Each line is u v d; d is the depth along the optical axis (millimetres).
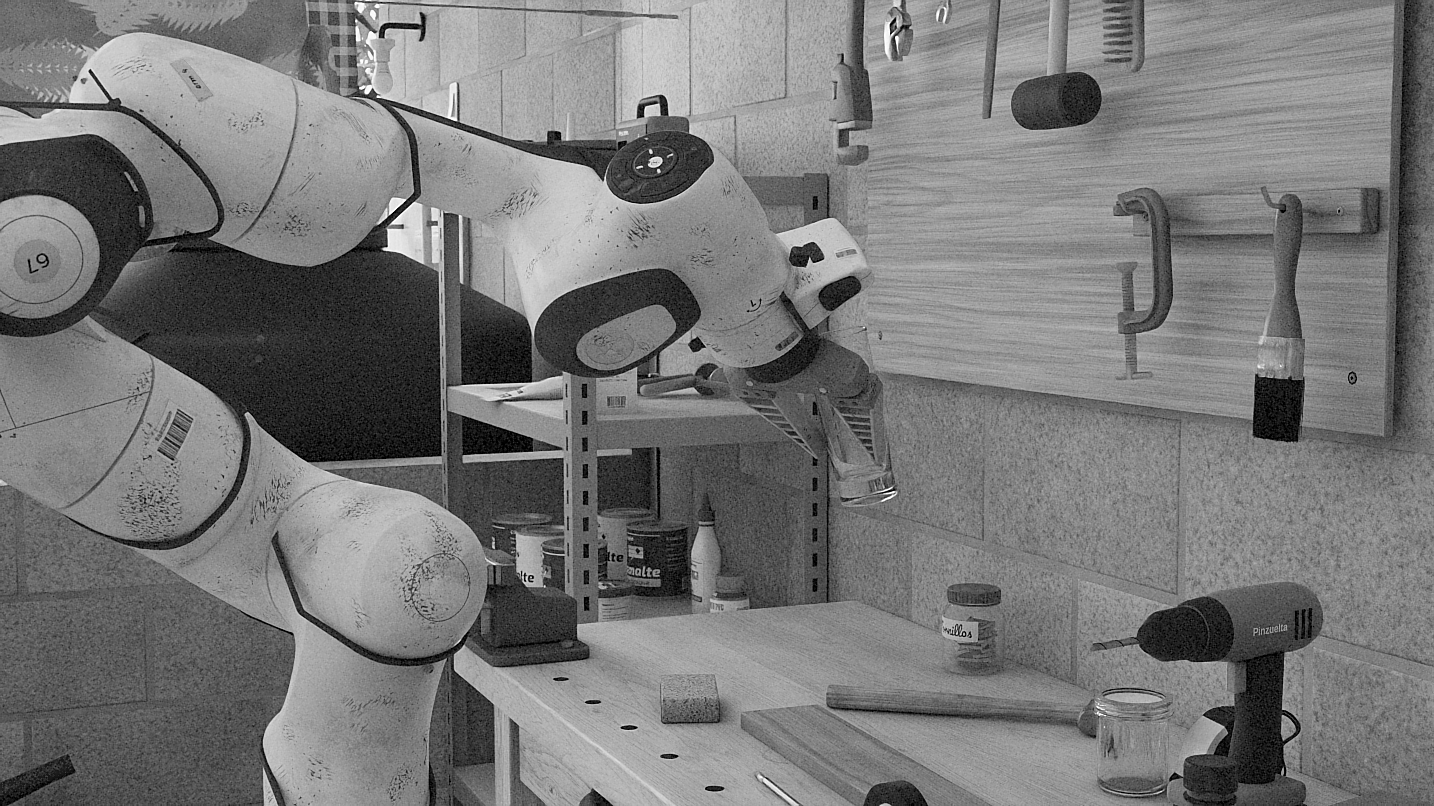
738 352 1283
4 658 3055
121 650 3127
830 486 2727
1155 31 1901
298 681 1172
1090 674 2107
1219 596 1448
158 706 3159
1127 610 2036
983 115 2080
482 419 3017
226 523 1129
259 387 3361
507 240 1293
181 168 1039
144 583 3133
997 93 2193
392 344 3457
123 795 3146
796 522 2844
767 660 2259
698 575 2925
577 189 1269
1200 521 1908
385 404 3457
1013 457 2246
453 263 3255
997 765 1796
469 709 3374
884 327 2484
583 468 2577
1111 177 1982
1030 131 2129
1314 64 1680
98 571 3103
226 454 1115
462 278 4617
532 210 1268
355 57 3007
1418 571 1623
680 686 2004
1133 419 2012
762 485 2965
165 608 3150
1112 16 1841
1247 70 1767
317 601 1147
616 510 3299
